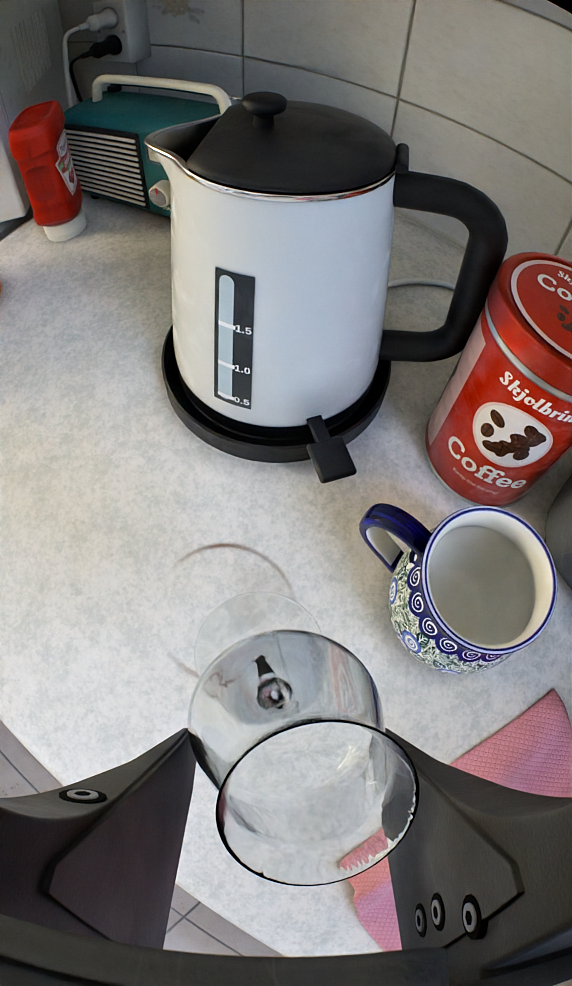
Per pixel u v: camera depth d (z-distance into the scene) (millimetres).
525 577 314
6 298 461
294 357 307
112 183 470
